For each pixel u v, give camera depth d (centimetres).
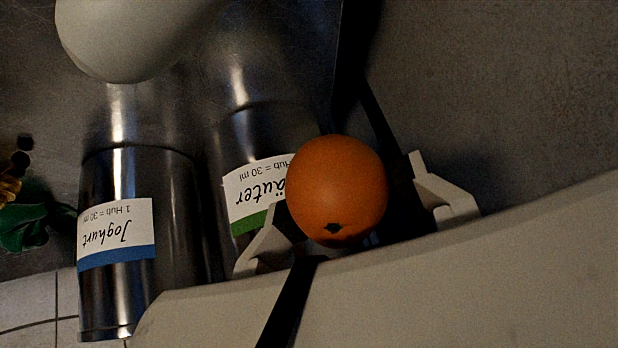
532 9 15.6
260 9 19.3
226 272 25.2
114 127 25.4
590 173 14.4
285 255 12.9
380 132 254.2
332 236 10.6
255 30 21.0
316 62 26.3
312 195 10.0
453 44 25.5
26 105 18.5
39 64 16.0
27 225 30.6
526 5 15.9
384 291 6.6
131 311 20.9
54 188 30.7
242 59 23.3
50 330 36.2
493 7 19.0
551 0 13.9
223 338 8.0
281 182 25.4
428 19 28.0
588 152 14.3
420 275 6.3
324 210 9.9
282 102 30.5
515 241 5.5
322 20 21.9
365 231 10.7
